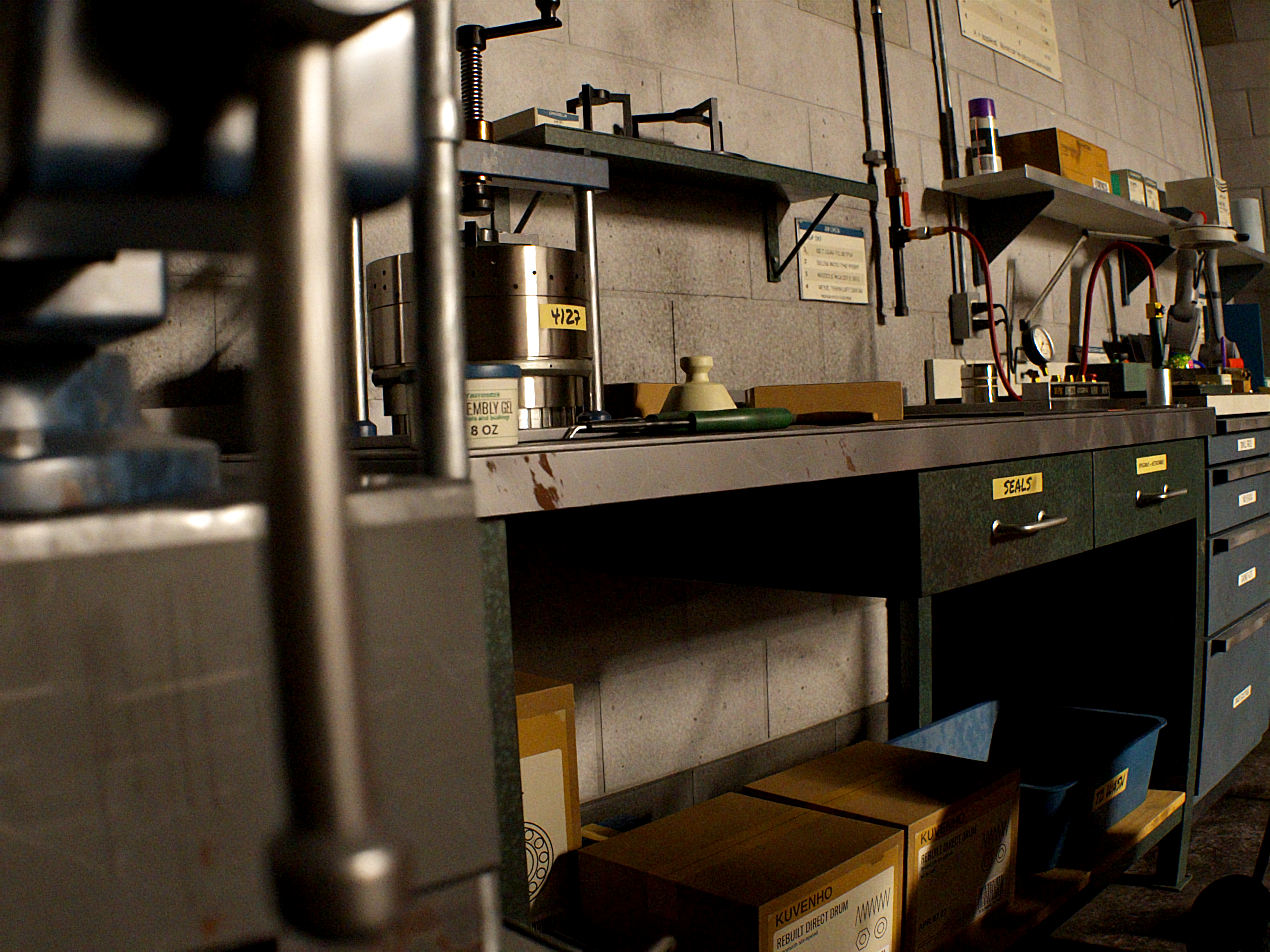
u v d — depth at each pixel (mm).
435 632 345
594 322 1325
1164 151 3560
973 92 2652
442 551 347
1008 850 1494
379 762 331
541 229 1761
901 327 2406
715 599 2017
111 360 339
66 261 271
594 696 1834
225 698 299
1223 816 2208
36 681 263
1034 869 1623
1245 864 1929
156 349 1354
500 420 859
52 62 144
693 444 977
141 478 309
